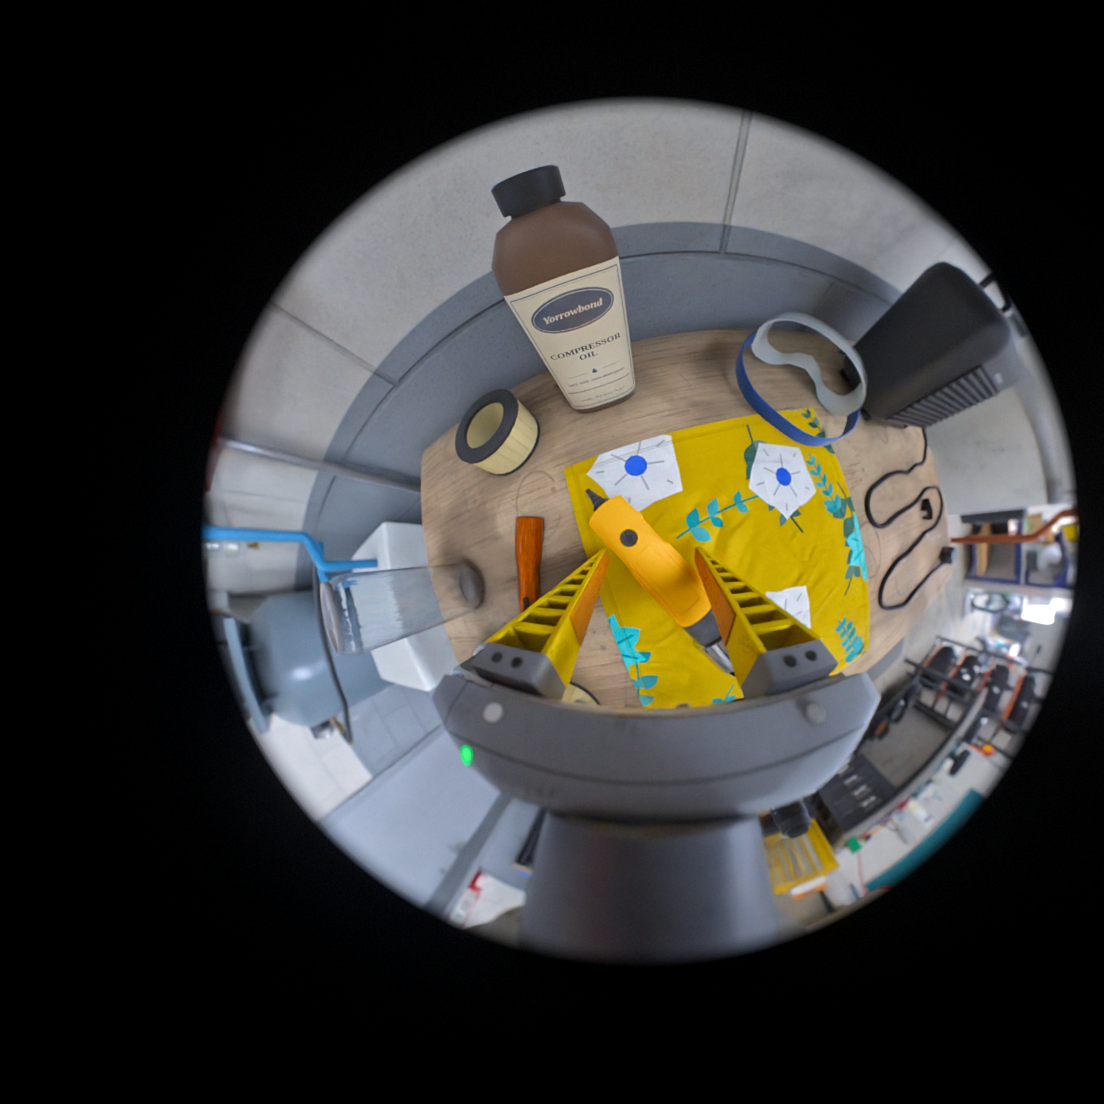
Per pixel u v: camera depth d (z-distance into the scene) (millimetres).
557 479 191
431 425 183
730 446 181
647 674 174
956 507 168
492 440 148
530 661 54
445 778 424
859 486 169
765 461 178
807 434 155
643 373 192
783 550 172
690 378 189
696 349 191
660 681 173
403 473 223
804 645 52
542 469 193
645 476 184
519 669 50
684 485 182
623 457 187
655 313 160
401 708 460
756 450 179
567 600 91
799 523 172
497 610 189
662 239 72
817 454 174
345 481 135
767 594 171
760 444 179
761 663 52
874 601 159
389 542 236
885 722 595
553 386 199
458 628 192
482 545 194
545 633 70
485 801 502
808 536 171
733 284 121
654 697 172
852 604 161
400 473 218
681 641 174
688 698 170
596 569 125
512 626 70
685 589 132
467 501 199
